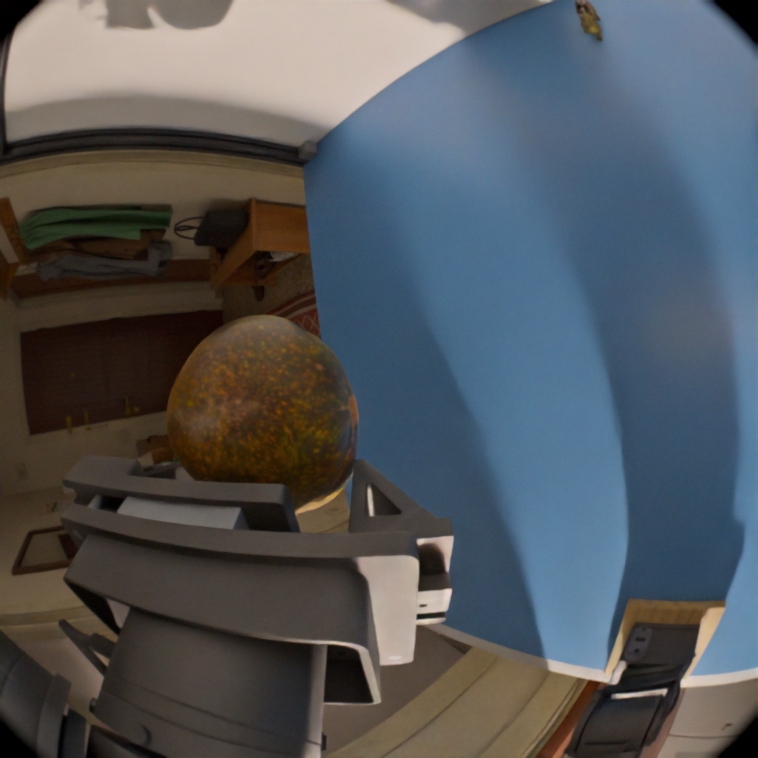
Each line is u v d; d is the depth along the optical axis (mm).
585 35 196
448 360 445
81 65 165
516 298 364
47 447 1897
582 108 247
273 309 2291
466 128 360
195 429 94
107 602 68
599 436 311
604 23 166
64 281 1804
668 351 247
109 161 812
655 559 257
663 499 256
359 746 347
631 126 215
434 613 111
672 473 250
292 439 101
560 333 332
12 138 187
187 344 2856
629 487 287
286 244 1609
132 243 1288
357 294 554
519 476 387
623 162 237
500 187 349
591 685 437
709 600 191
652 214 232
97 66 188
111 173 888
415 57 364
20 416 1718
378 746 345
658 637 209
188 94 345
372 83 424
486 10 246
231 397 96
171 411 99
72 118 256
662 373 254
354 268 552
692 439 233
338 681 85
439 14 265
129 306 2473
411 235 457
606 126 236
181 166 1031
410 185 443
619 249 268
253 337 103
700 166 173
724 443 204
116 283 2264
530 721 337
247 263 2100
